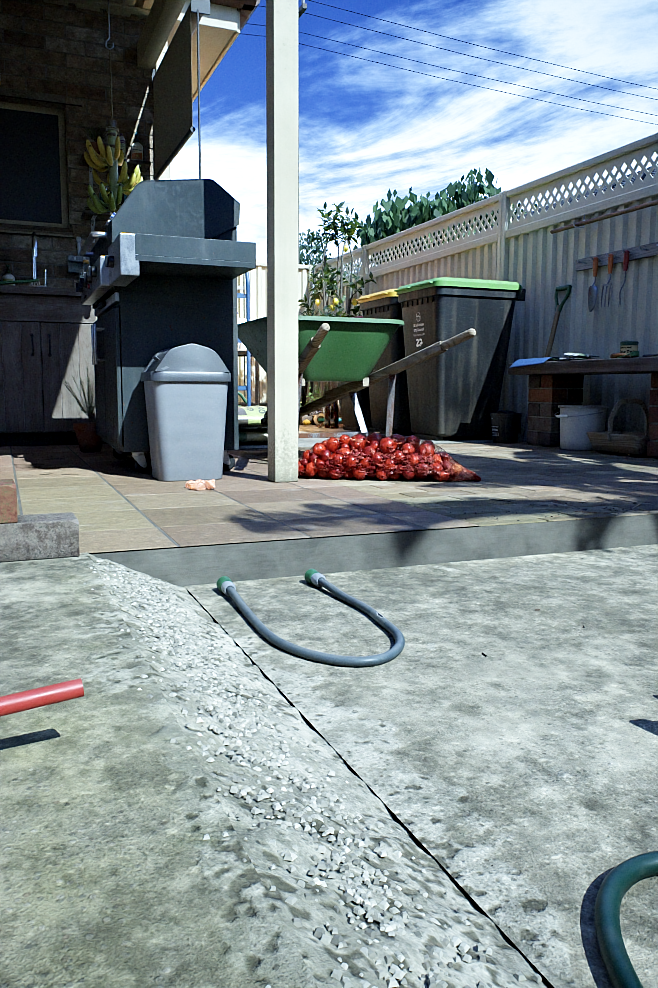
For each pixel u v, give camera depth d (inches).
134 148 199.32
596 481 117.32
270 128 109.04
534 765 36.14
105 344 130.89
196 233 121.42
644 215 178.92
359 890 23.74
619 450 163.15
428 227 266.93
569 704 43.16
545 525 82.15
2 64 190.64
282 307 111.05
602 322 191.45
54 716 32.63
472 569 75.35
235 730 34.79
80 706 33.67
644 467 138.89
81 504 91.75
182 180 119.72
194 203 120.78
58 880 21.78
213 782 27.69
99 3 191.51
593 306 190.05
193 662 43.86
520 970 23.18
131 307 119.56
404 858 28.11
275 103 107.35
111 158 162.03
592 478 121.48
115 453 148.73
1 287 173.34
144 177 205.88
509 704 43.12
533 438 191.69
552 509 89.84
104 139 201.19
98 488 106.29
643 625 57.70
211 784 27.49
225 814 25.20
